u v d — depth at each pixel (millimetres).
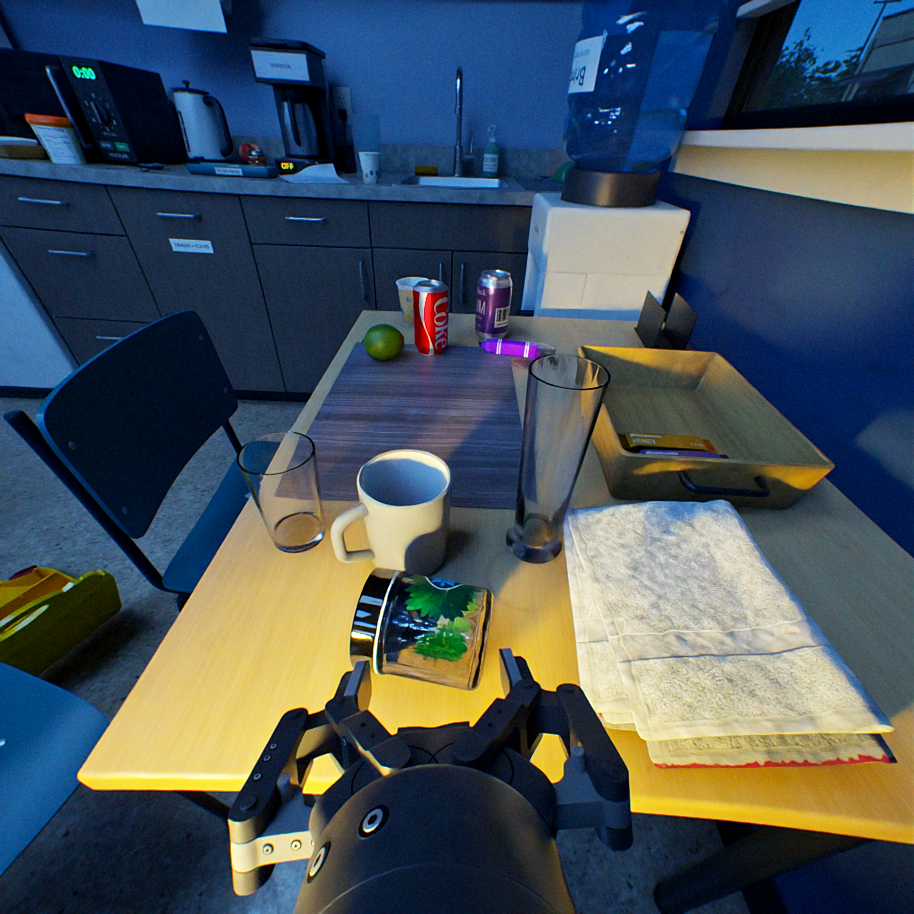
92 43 1750
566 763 164
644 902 783
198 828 844
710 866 631
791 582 414
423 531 363
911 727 319
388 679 331
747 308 847
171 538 1414
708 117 1113
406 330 897
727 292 913
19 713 572
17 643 902
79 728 560
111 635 1147
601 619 333
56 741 548
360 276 1626
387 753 155
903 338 557
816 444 671
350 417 622
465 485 511
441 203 1497
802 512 492
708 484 472
